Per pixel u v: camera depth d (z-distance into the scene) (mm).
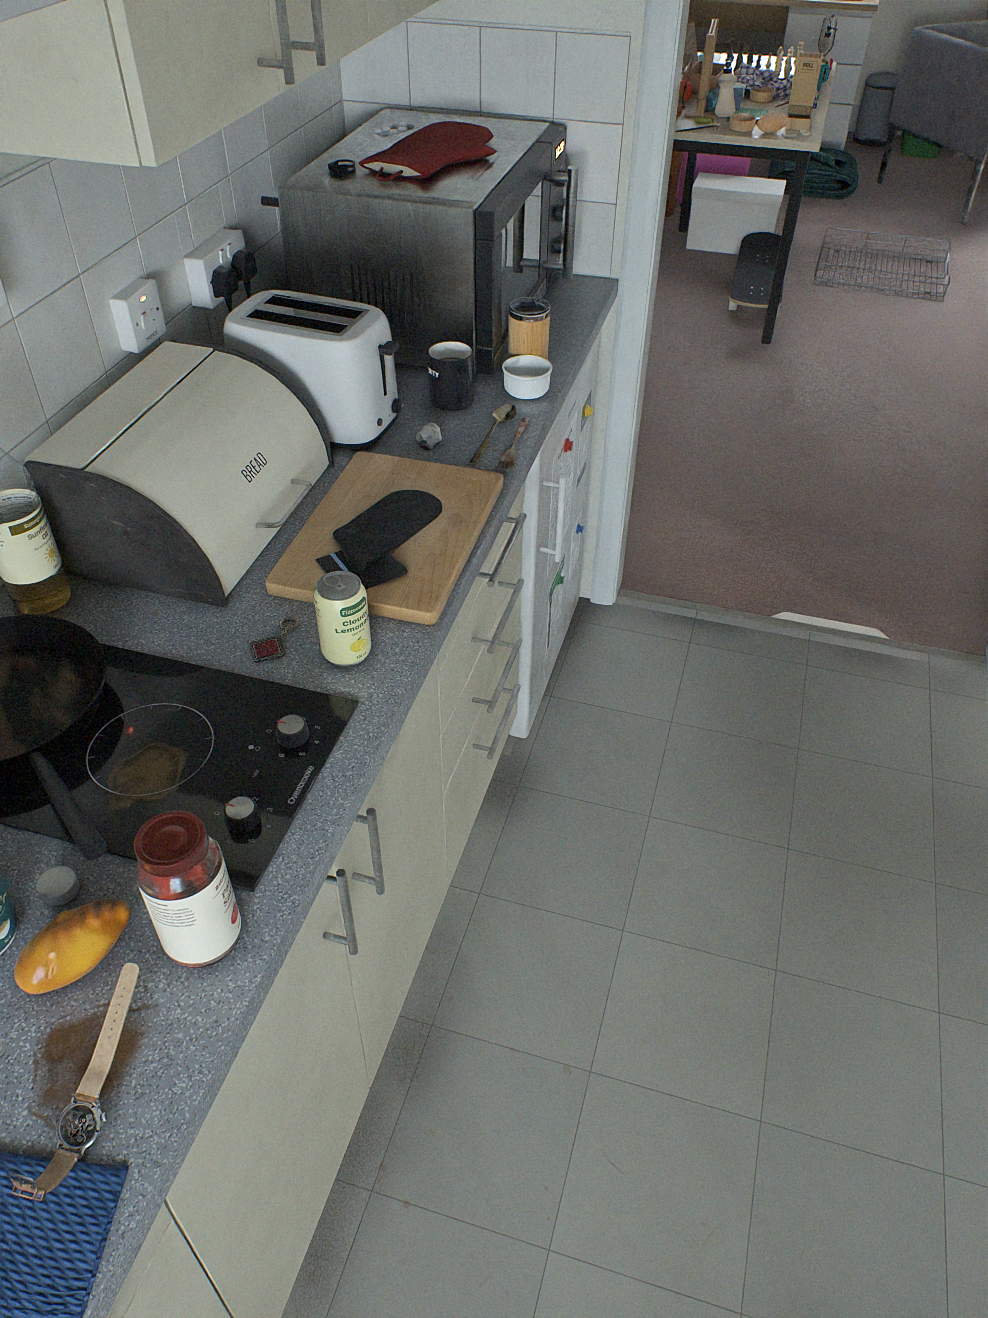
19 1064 913
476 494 1551
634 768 2369
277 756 1179
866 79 5760
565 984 1962
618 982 1966
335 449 1689
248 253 1781
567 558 2424
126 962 988
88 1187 833
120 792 1139
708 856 2185
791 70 4142
